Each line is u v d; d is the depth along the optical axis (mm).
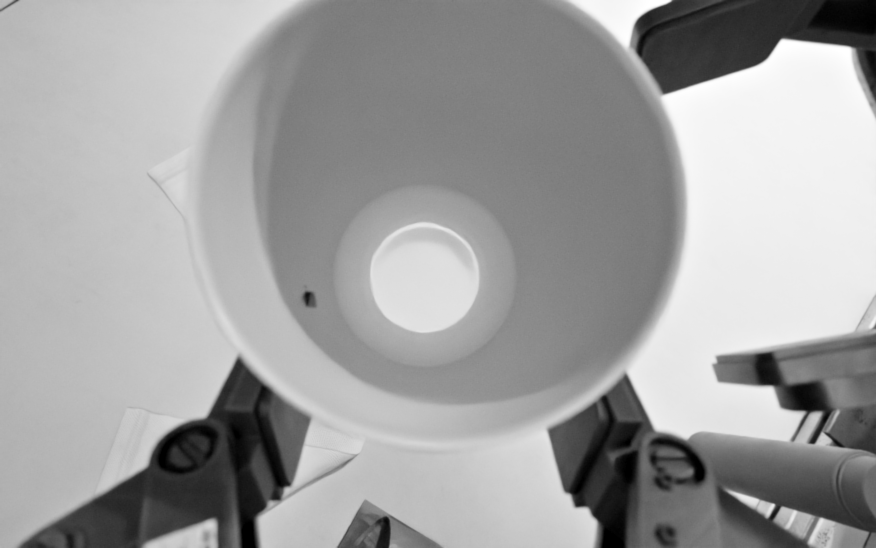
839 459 296
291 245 98
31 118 460
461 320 155
